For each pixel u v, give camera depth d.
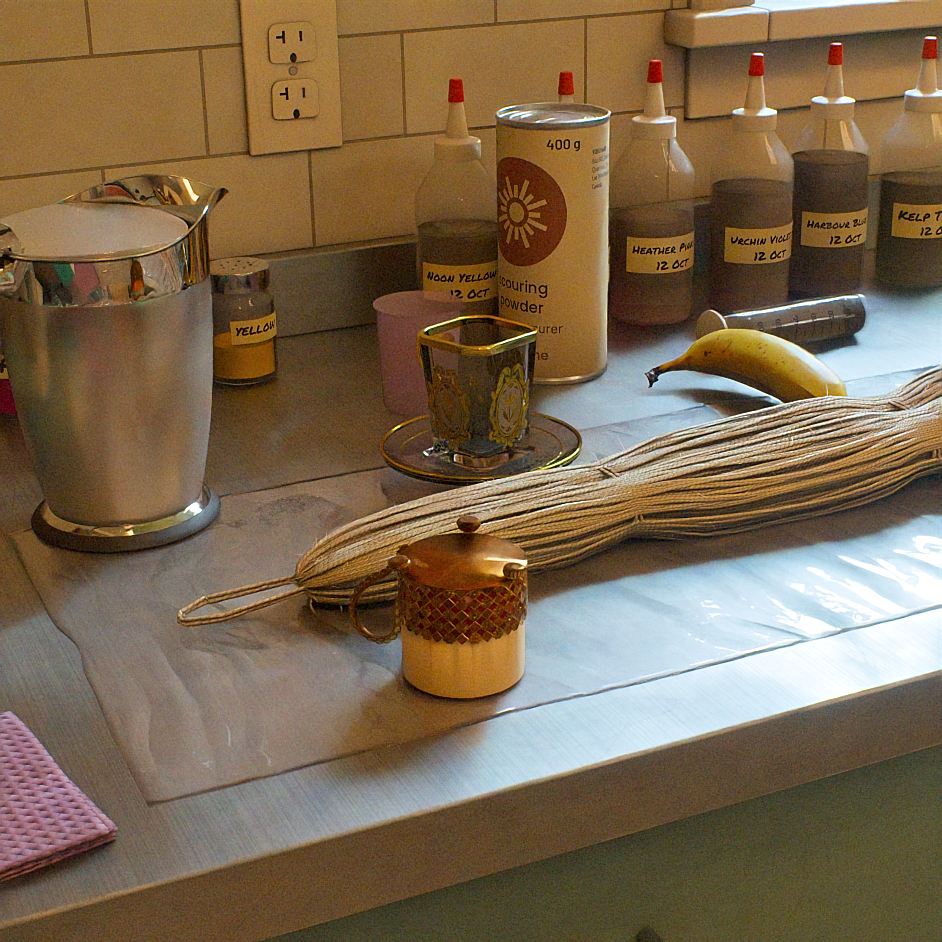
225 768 0.709
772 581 0.864
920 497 0.961
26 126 1.148
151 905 0.639
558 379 1.149
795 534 0.917
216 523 0.946
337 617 0.836
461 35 1.257
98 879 0.639
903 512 0.942
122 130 1.176
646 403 1.114
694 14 1.297
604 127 1.107
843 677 0.771
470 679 0.753
